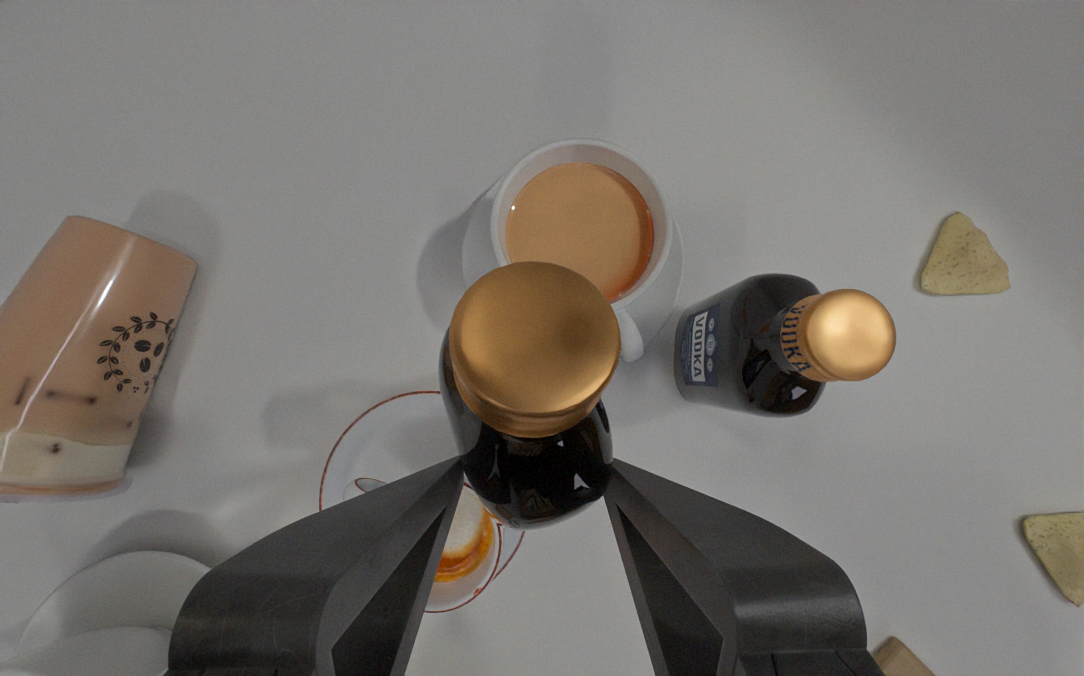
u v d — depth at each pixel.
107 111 0.292
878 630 0.275
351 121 0.296
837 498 0.281
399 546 0.089
